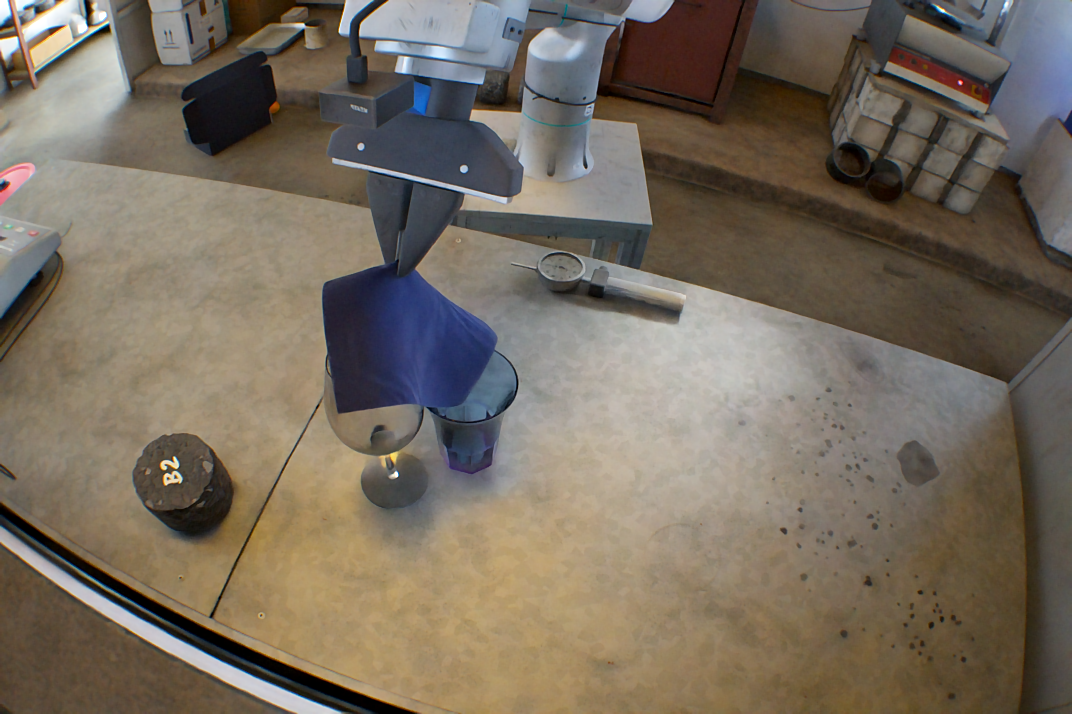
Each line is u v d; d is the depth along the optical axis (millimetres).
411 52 364
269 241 846
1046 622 595
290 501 624
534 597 593
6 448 596
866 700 539
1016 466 736
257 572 571
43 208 866
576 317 811
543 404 729
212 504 568
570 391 743
